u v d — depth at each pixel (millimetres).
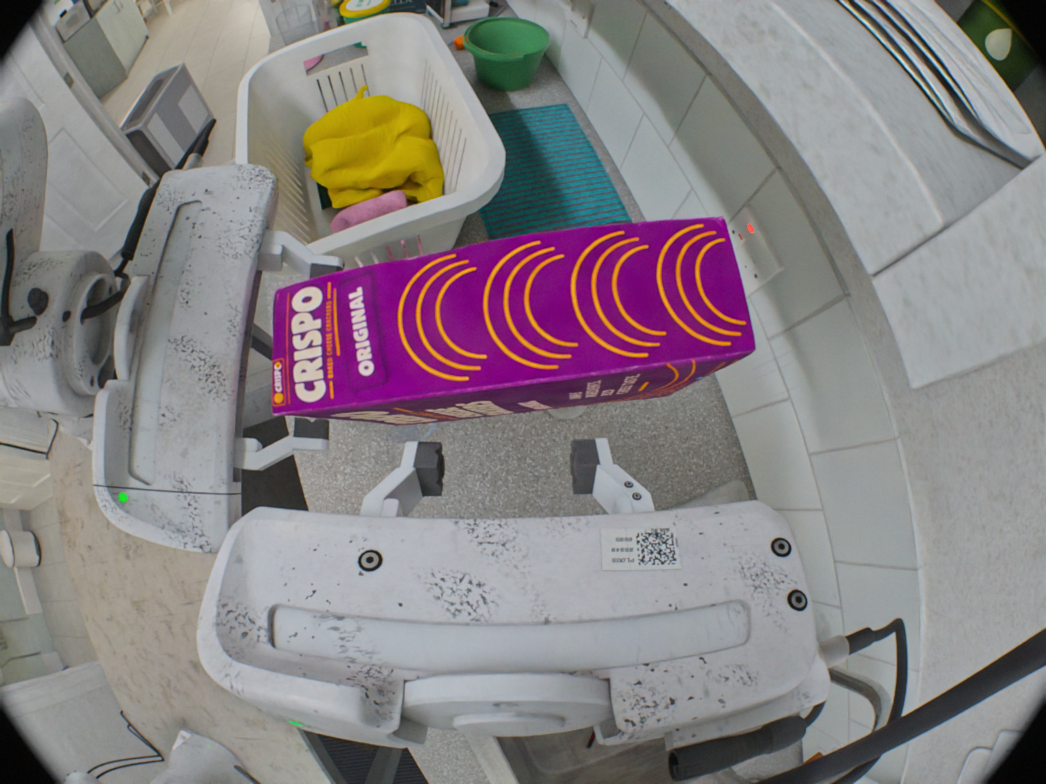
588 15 548
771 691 86
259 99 509
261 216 191
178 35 1965
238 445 174
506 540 133
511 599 117
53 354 113
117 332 137
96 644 432
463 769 472
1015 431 175
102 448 127
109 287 159
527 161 690
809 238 370
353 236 423
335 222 583
